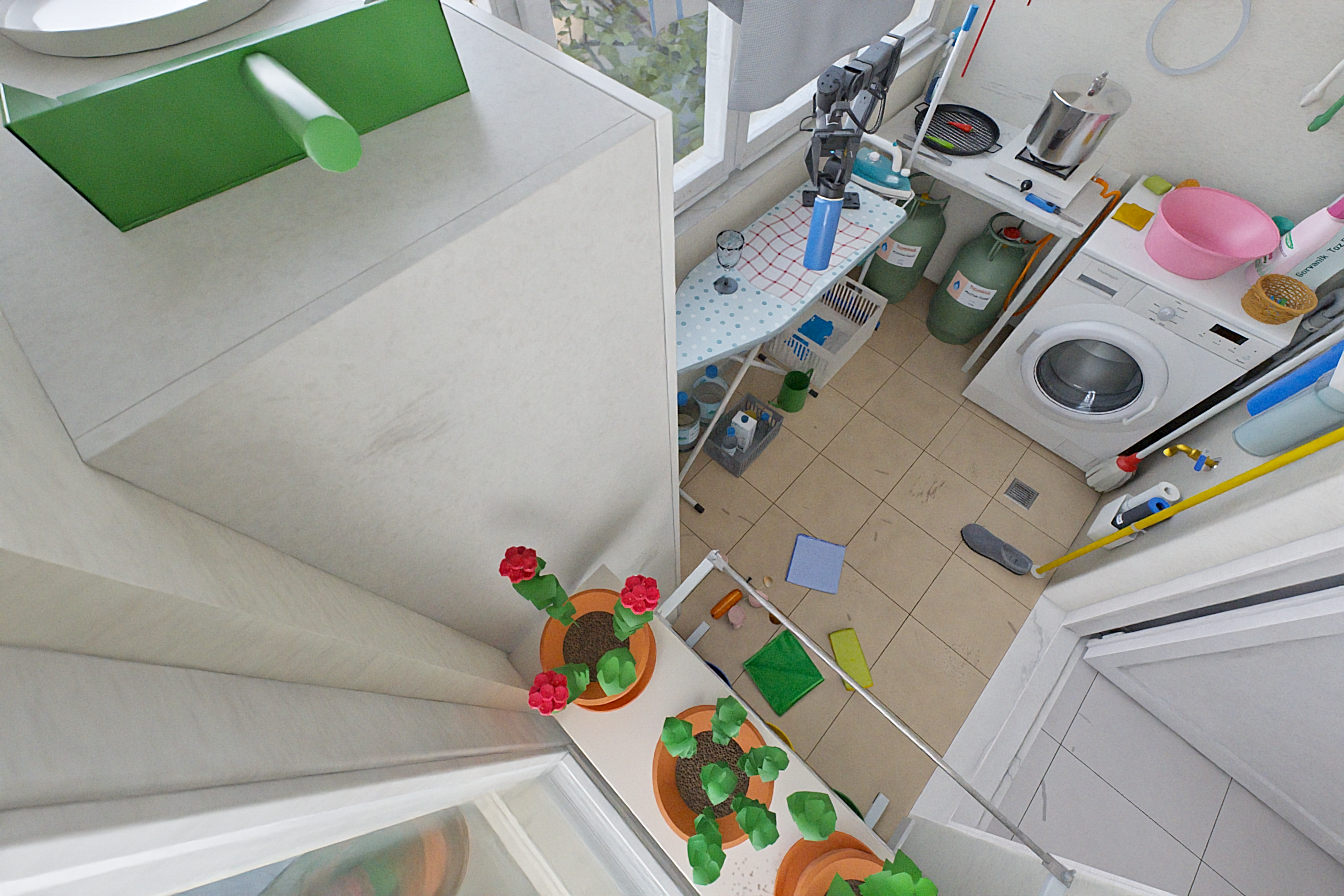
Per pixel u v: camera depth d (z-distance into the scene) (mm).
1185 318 1593
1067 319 1843
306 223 301
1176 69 1653
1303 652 1252
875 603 1959
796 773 662
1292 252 1458
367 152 333
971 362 2413
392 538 412
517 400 422
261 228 299
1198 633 1441
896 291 2575
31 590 169
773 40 614
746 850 624
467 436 404
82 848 158
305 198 311
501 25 418
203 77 277
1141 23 1655
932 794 1668
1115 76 1775
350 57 311
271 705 263
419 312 304
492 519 506
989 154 1977
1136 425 1914
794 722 1770
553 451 513
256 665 269
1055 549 2054
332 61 307
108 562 190
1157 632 1588
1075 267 1716
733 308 1503
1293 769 1490
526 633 779
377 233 296
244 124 300
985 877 1140
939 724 1763
